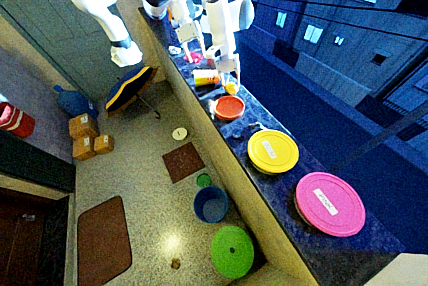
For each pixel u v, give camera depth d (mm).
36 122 1467
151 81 2363
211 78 774
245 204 879
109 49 1866
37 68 1679
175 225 1257
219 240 926
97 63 1919
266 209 570
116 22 833
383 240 402
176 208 1331
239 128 644
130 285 1067
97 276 1102
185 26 665
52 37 1582
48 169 1311
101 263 1143
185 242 1187
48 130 1562
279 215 451
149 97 2206
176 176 1485
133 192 1437
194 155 1602
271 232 636
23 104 1417
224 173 1097
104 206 1376
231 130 641
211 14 537
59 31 1574
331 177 455
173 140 1745
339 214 400
